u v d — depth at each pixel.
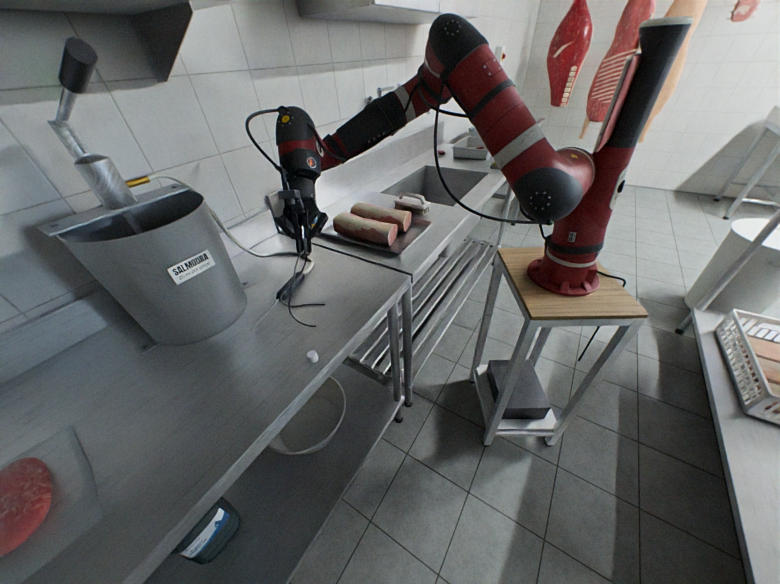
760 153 2.979
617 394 1.532
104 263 0.558
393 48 1.441
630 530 1.106
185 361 0.690
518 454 1.330
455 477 1.271
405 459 1.337
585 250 0.807
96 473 0.507
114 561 0.415
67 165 0.655
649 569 1.022
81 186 0.684
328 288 0.881
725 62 2.779
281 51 0.980
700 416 1.423
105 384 0.650
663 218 2.990
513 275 0.960
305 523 1.008
